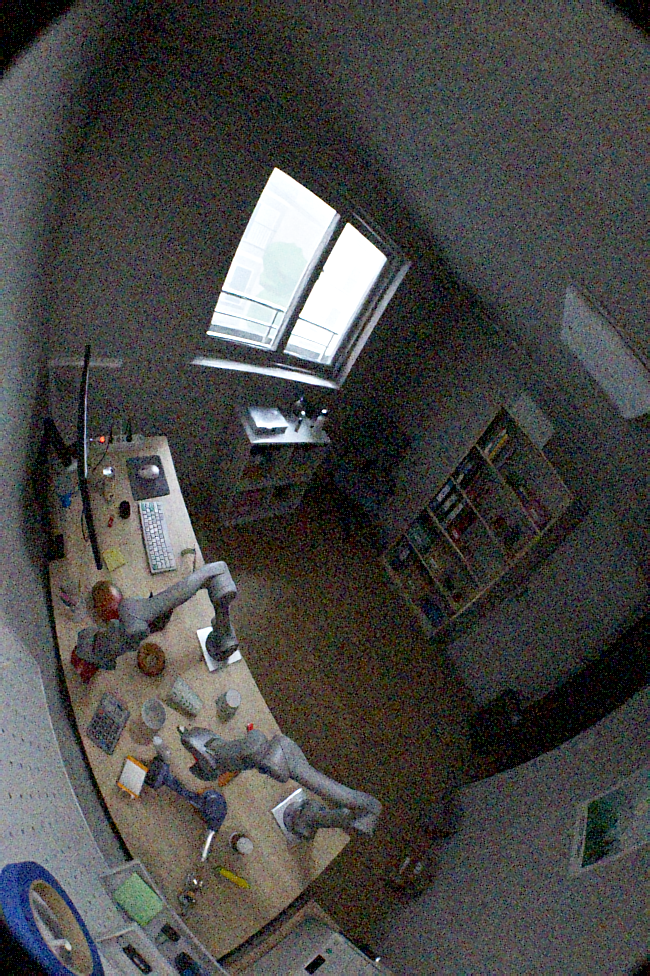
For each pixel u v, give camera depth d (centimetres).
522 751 238.1
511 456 215.2
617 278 40.3
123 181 56.2
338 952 31.8
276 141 82.3
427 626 272.4
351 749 162.8
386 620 257.8
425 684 234.1
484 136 39.4
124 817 39.7
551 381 196.7
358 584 265.9
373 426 282.8
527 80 15.3
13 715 14.9
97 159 41.1
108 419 123.9
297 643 193.6
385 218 147.3
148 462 118.5
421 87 34.8
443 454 276.5
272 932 37.7
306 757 144.8
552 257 64.0
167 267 97.7
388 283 203.7
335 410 266.8
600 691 278.5
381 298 210.7
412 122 52.6
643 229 20.7
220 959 24.3
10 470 36.4
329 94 55.9
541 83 13.8
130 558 89.7
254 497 219.3
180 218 85.5
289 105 69.3
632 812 39.7
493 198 63.9
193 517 202.1
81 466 44.9
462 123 40.1
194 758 65.0
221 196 89.7
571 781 92.5
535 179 39.8
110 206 59.6
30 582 44.9
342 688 190.3
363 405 290.6
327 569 254.8
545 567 206.7
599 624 169.7
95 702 54.5
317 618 216.9
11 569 32.1
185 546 108.9
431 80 30.6
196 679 81.6
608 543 166.0
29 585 43.5
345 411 278.1
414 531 275.6
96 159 40.8
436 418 277.2
